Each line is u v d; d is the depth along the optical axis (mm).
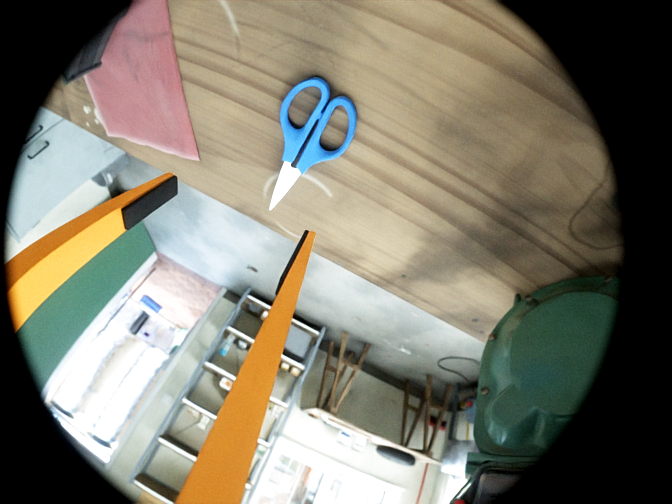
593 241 169
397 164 194
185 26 173
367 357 2918
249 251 2223
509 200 178
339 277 1982
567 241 179
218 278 2925
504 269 223
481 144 160
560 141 138
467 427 2454
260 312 2833
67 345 2229
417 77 148
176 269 3271
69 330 2202
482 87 137
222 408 58
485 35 119
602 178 138
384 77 155
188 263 2960
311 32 151
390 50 143
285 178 240
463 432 2624
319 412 2207
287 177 239
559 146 140
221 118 224
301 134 199
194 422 2321
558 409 137
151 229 2702
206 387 2507
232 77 192
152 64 204
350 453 2532
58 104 296
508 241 202
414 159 186
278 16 150
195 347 2667
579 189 150
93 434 5361
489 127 151
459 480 2286
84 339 2517
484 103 143
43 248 70
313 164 224
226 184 286
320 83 167
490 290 248
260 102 200
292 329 2705
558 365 155
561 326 169
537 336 179
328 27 145
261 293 2762
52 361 2077
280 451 2487
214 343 2376
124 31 186
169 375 2465
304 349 2628
